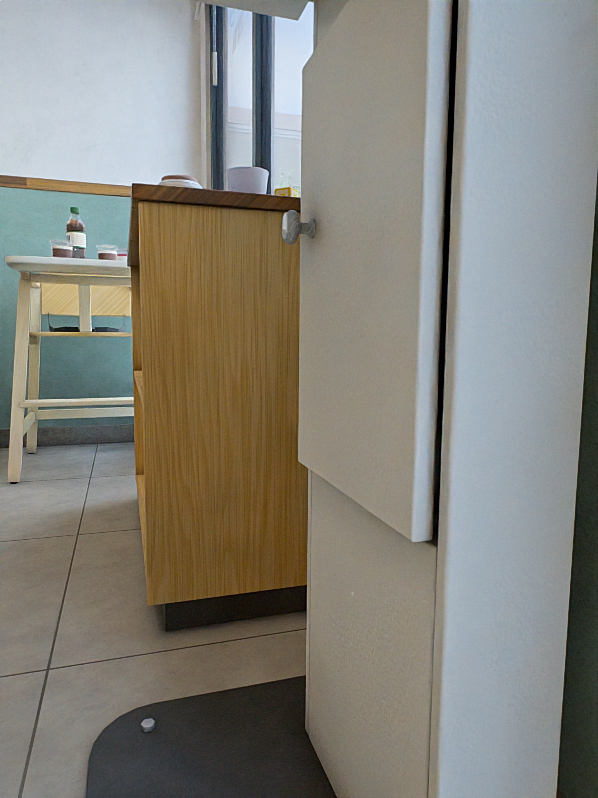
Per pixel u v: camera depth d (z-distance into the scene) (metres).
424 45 0.356
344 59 0.480
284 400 0.950
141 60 2.476
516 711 0.411
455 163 0.357
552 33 0.359
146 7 2.459
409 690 0.434
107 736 0.685
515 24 0.350
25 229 2.409
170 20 2.494
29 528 1.452
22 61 2.339
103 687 0.799
